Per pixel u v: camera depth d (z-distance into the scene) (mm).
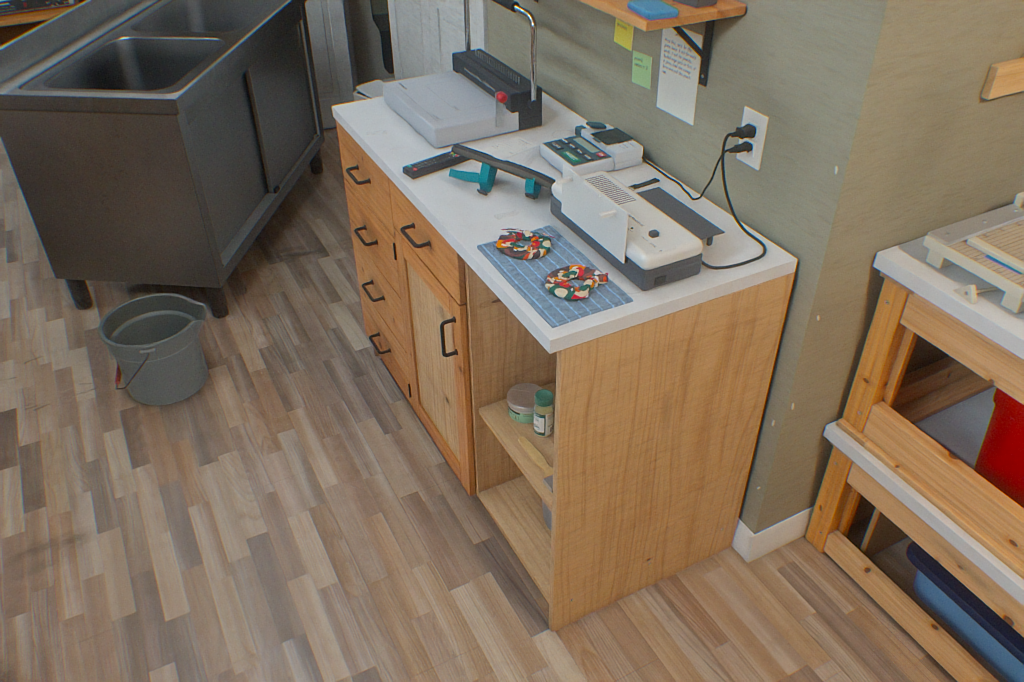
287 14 3389
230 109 3057
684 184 1983
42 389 2766
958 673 1884
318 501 2369
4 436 2586
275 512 2336
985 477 1820
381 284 2457
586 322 1517
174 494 2391
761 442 2004
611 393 1637
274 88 3386
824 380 1896
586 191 1650
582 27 2180
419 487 2410
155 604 2094
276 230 3608
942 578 1977
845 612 2065
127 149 2680
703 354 1710
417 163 2005
